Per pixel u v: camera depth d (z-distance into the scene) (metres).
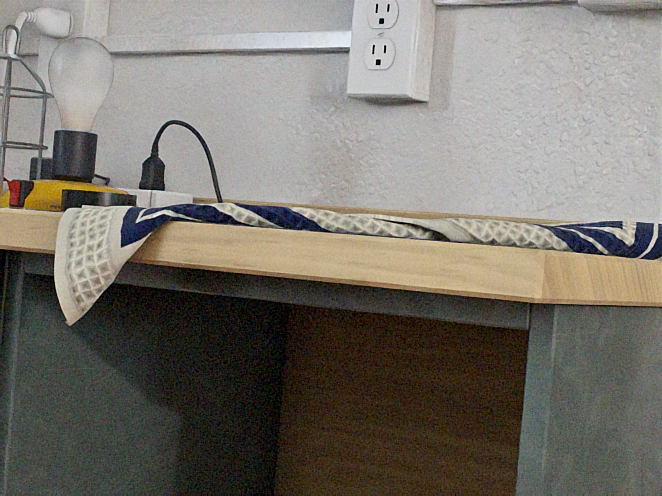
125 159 1.525
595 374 0.873
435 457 1.265
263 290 0.948
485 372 1.239
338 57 1.369
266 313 1.338
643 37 1.188
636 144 1.187
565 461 0.847
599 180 1.205
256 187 1.420
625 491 0.925
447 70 1.297
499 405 1.230
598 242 1.026
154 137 1.503
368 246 0.847
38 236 1.011
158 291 1.212
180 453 1.250
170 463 1.240
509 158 1.256
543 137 1.238
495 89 1.268
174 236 0.936
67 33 1.530
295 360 1.359
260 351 1.335
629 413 0.921
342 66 1.366
